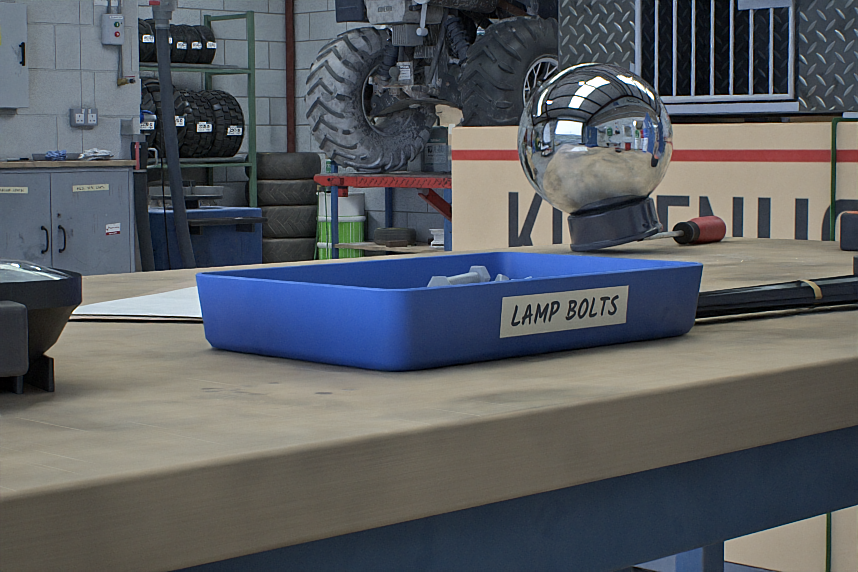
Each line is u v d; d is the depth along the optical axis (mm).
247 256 9730
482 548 768
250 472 611
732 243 1832
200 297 915
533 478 714
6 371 720
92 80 8823
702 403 790
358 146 7978
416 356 822
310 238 13723
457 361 844
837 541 3392
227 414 700
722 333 982
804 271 1439
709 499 882
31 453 614
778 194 3437
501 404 723
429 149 8575
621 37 3799
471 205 4020
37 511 552
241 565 675
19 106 8417
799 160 3399
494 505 772
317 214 13398
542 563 796
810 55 3470
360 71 7962
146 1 13329
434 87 7804
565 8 3905
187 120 12942
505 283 857
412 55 8188
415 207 13384
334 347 843
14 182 8003
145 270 8909
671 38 4212
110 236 8381
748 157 3482
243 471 609
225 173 13942
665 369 829
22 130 8560
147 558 583
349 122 7929
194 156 13104
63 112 8716
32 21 8565
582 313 900
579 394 750
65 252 8212
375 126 8133
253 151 13345
